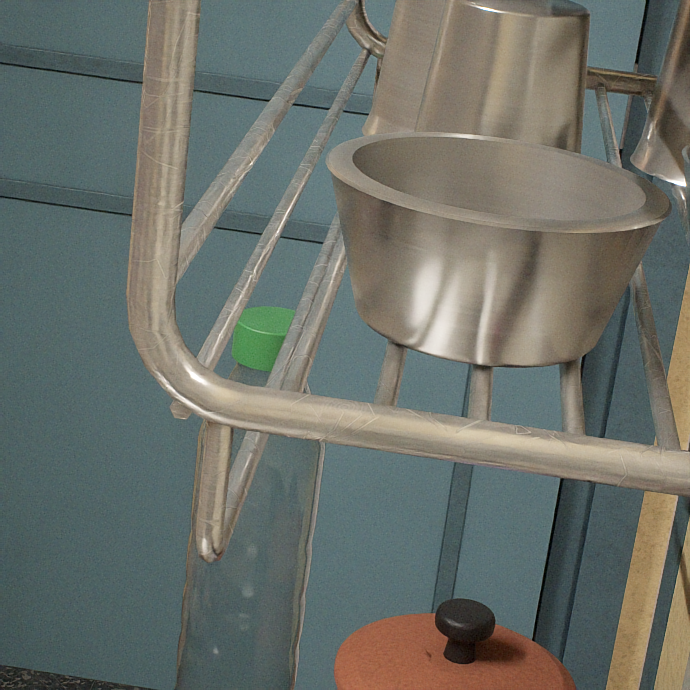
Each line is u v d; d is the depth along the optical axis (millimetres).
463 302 451
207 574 2211
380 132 691
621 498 2148
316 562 2189
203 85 1991
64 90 2014
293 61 1975
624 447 410
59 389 2144
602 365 2104
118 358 2122
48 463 2181
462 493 2131
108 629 2253
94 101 2015
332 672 2240
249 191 2032
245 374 2112
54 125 2030
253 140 555
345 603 2204
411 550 2169
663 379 474
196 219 463
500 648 933
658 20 1958
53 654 2275
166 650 2255
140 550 2209
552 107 565
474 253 442
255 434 508
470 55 562
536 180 518
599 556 2178
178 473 2166
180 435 2148
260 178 2026
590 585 2193
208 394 414
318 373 2101
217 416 415
